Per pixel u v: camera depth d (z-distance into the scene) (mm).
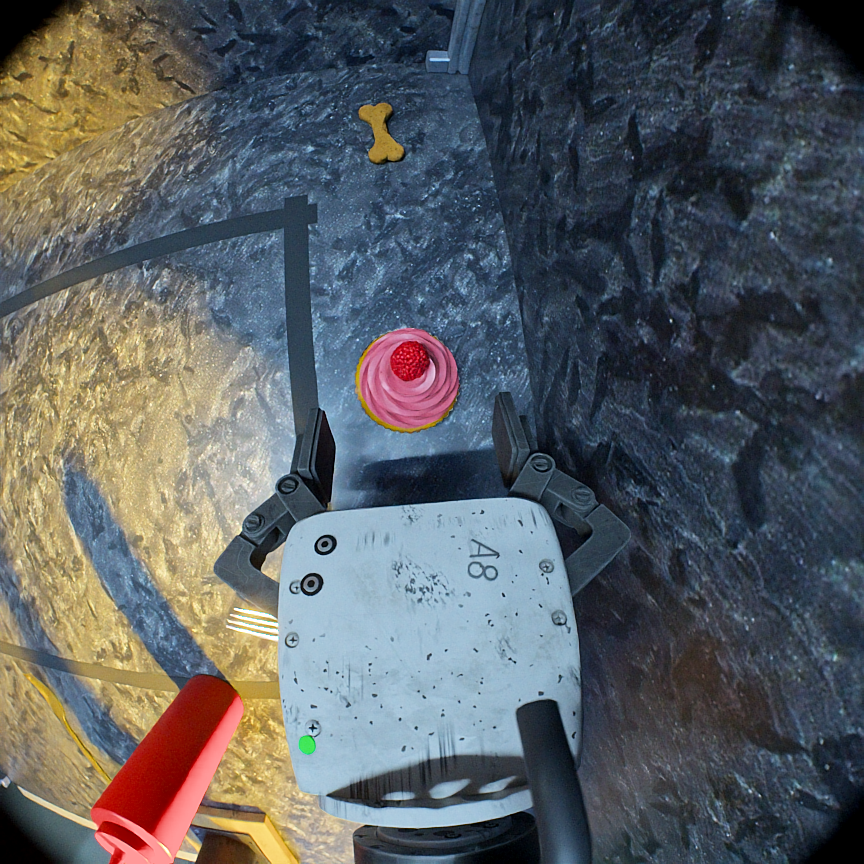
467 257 263
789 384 71
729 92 58
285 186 248
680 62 67
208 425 245
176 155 235
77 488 231
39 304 222
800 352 66
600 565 129
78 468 231
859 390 50
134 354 237
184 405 242
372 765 75
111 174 227
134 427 238
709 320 98
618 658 168
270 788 248
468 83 262
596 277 160
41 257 220
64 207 221
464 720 82
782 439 76
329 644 99
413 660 94
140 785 115
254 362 248
